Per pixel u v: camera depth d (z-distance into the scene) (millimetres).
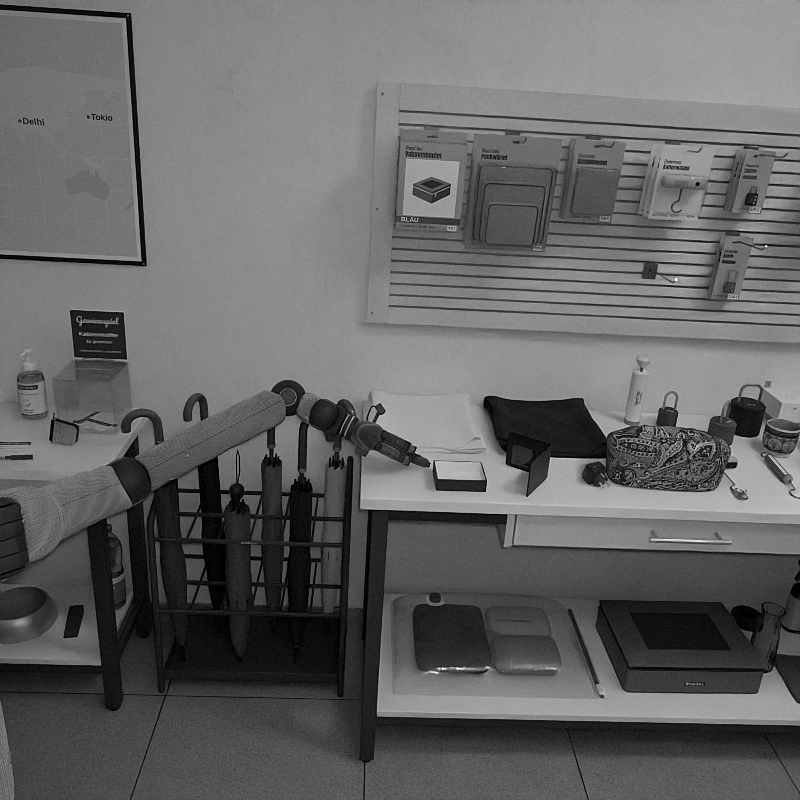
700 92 2083
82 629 2329
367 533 2459
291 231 2184
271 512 2311
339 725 2276
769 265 2235
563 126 2075
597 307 2264
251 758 2147
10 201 2125
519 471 1984
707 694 2229
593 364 2362
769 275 2246
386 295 2231
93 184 2116
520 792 2096
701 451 1888
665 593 2684
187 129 2075
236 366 2327
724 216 2178
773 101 2097
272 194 2145
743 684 2224
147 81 2029
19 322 2256
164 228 2170
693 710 2167
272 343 2304
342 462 2268
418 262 2210
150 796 2016
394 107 2044
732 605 2633
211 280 2228
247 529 2223
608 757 2224
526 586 2655
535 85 2063
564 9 1997
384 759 2171
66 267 2201
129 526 2410
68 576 2581
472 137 2078
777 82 2080
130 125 2063
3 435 2113
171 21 1978
